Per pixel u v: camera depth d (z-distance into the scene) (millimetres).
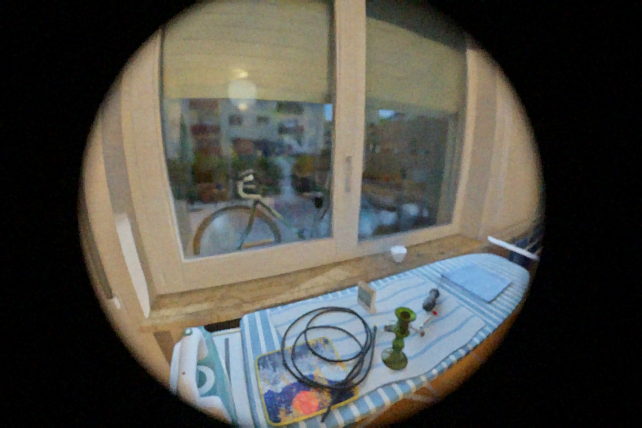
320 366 421
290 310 598
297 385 378
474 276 719
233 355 464
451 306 584
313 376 398
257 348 469
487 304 570
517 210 1243
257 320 558
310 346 466
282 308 607
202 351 377
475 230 1105
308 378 386
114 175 487
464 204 1160
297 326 539
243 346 474
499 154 992
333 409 332
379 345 473
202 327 445
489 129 966
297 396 355
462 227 1183
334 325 542
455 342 456
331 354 450
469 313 546
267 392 361
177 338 743
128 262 519
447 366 397
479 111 1000
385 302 623
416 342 473
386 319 554
